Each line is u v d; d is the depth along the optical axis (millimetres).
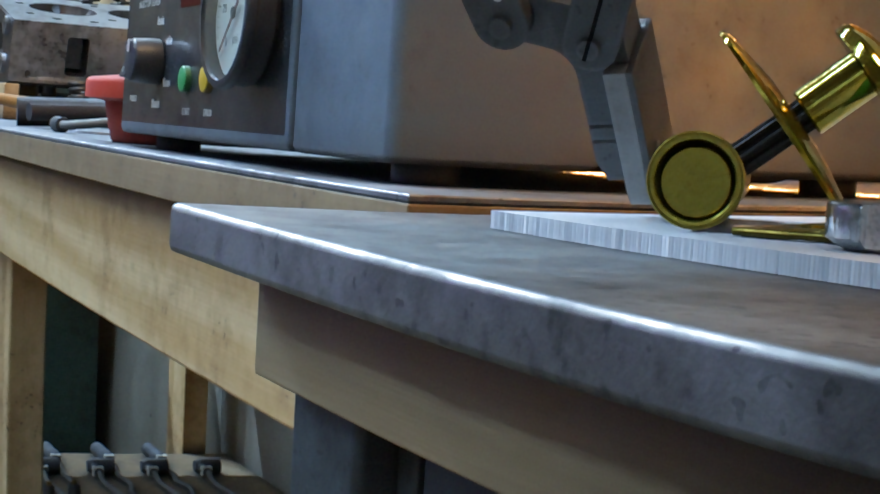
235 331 696
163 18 852
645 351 177
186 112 797
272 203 607
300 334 329
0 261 1468
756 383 157
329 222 323
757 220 345
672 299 199
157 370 2645
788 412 152
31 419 1412
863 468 140
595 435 220
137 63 835
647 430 208
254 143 699
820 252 242
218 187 671
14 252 1205
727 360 162
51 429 2835
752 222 334
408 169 591
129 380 2813
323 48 630
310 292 273
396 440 281
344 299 258
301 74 651
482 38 322
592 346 187
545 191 589
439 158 572
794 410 151
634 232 283
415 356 277
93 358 2880
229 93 735
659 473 204
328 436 336
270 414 648
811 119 326
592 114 330
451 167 593
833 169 656
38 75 1813
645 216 342
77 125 1161
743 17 636
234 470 2148
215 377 718
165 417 2585
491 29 318
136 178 797
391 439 283
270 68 685
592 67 318
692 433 199
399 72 568
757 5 640
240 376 686
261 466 2139
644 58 327
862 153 664
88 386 2873
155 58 839
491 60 583
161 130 839
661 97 339
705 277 235
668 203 291
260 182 622
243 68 678
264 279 295
